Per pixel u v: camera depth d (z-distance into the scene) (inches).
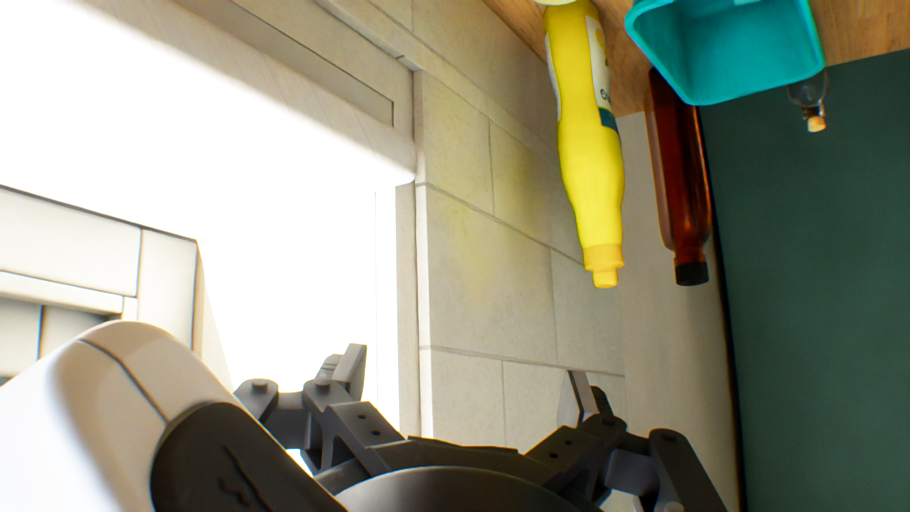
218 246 18.89
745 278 53.43
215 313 18.37
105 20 8.89
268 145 13.13
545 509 4.59
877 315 47.15
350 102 14.99
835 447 46.78
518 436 18.40
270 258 17.61
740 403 51.52
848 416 46.77
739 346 52.55
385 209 15.93
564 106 20.70
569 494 6.46
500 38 22.18
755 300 52.63
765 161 54.40
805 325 50.05
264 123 12.18
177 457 2.01
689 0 21.45
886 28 22.54
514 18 22.61
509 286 19.48
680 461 7.21
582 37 20.76
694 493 6.57
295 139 12.92
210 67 10.52
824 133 52.07
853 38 23.38
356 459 6.69
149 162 13.61
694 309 44.24
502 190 20.18
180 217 17.16
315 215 17.04
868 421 45.86
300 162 14.02
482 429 16.79
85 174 14.02
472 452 7.08
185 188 15.17
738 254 54.15
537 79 24.48
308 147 13.31
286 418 7.83
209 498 2.02
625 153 35.01
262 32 12.84
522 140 22.20
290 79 12.16
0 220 14.25
